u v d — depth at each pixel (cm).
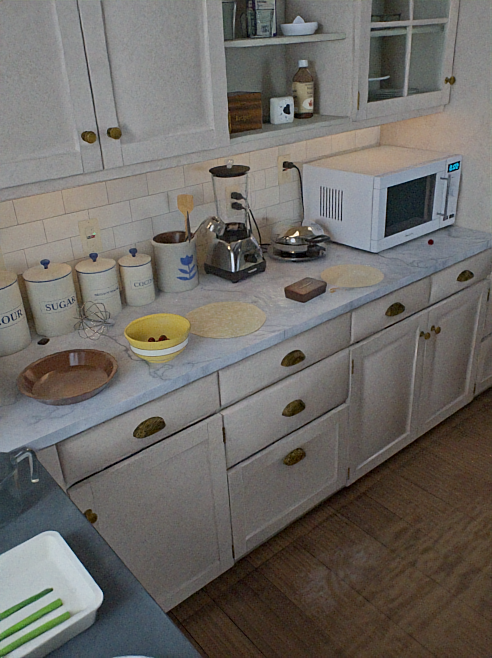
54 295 172.6
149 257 194.1
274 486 201.8
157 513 168.3
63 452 141.2
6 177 139.1
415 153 247.2
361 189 220.9
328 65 208.1
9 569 97.1
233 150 180.8
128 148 156.3
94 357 160.1
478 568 206.7
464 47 228.0
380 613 192.8
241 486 188.8
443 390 257.2
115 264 186.3
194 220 219.2
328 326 191.1
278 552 217.0
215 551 192.3
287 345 181.1
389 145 266.3
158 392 151.1
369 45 200.3
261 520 203.3
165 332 169.7
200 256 226.4
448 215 249.0
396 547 216.5
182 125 165.0
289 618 192.7
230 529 192.2
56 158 145.1
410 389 240.0
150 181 202.3
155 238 205.2
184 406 161.6
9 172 139.1
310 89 206.3
